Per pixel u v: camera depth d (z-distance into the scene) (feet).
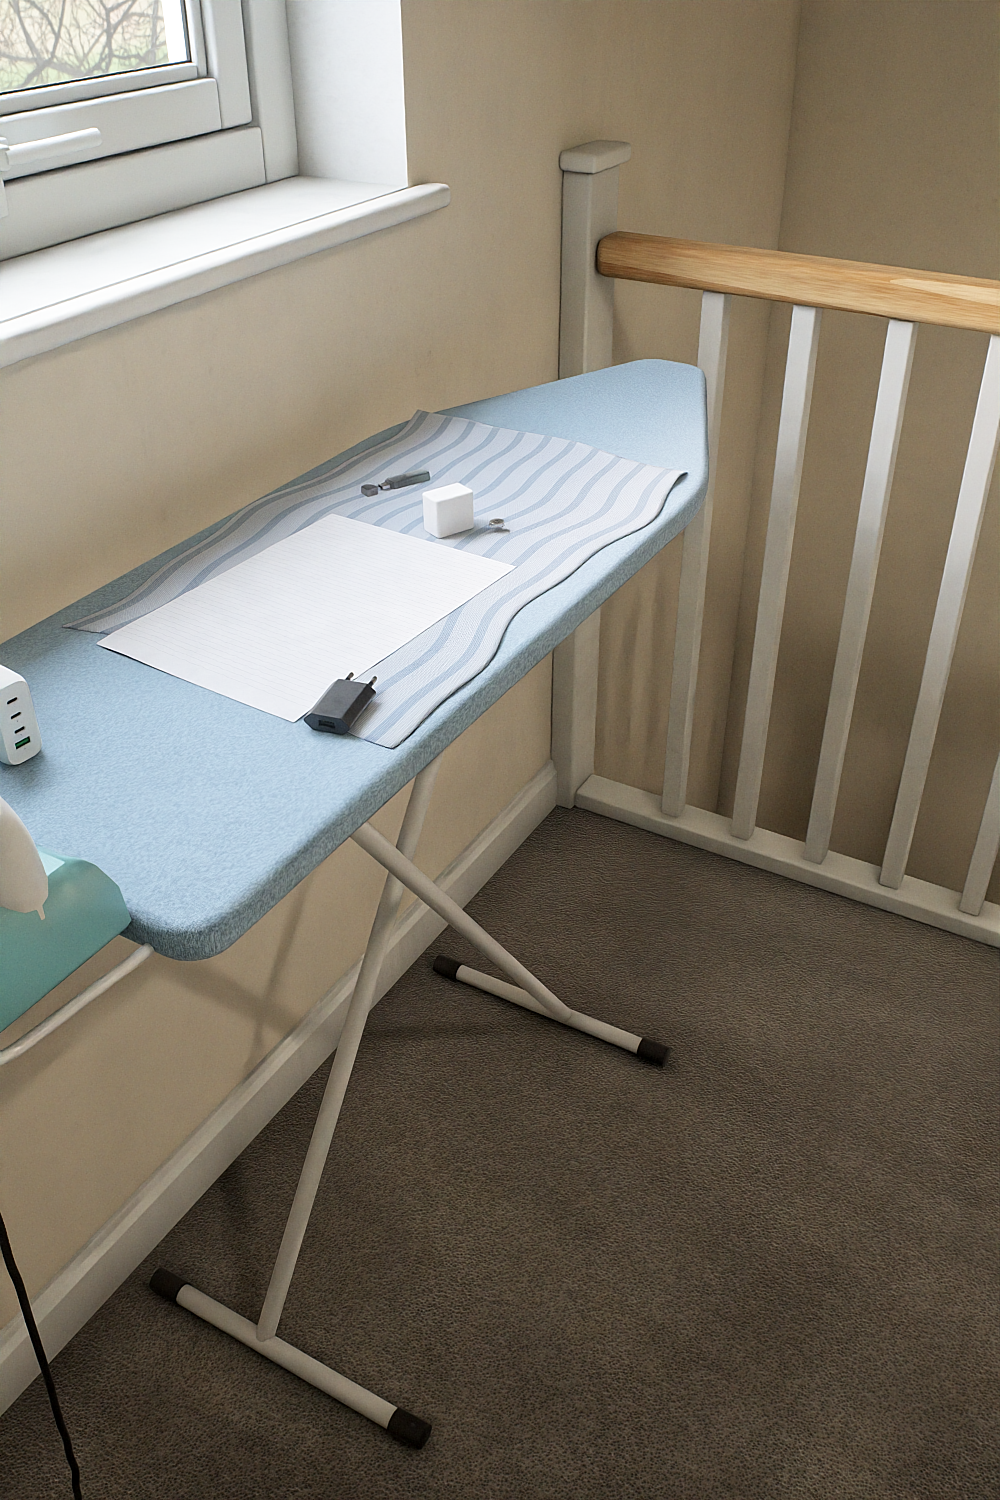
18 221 3.875
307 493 4.183
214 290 4.002
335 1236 5.215
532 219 5.552
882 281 5.233
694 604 6.534
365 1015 4.683
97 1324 4.892
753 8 6.938
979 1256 5.103
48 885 2.318
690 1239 5.190
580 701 7.206
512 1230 5.234
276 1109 5.725
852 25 7.459
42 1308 4.660
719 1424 4.558
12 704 2.864
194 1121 5.260
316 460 4.713
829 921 6.751
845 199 7.975
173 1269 5.090
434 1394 4.662
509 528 3.951
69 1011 2.392
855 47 7.511
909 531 8.849
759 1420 4.568
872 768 9.950
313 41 4.604
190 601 3.574
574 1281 5.039
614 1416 4.588
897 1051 6.005
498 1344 4.823
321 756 2.958
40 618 3.768
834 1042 6.056
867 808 10.156
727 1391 4.660
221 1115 5.379
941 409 8.323
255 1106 5.557
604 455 4.430
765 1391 4.657
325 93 4.686
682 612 6.595
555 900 6.907
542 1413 4.600
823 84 7.703
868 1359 4.753
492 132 5.089
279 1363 4.718
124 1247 4.984
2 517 3.540
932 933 6.666
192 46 4.365
